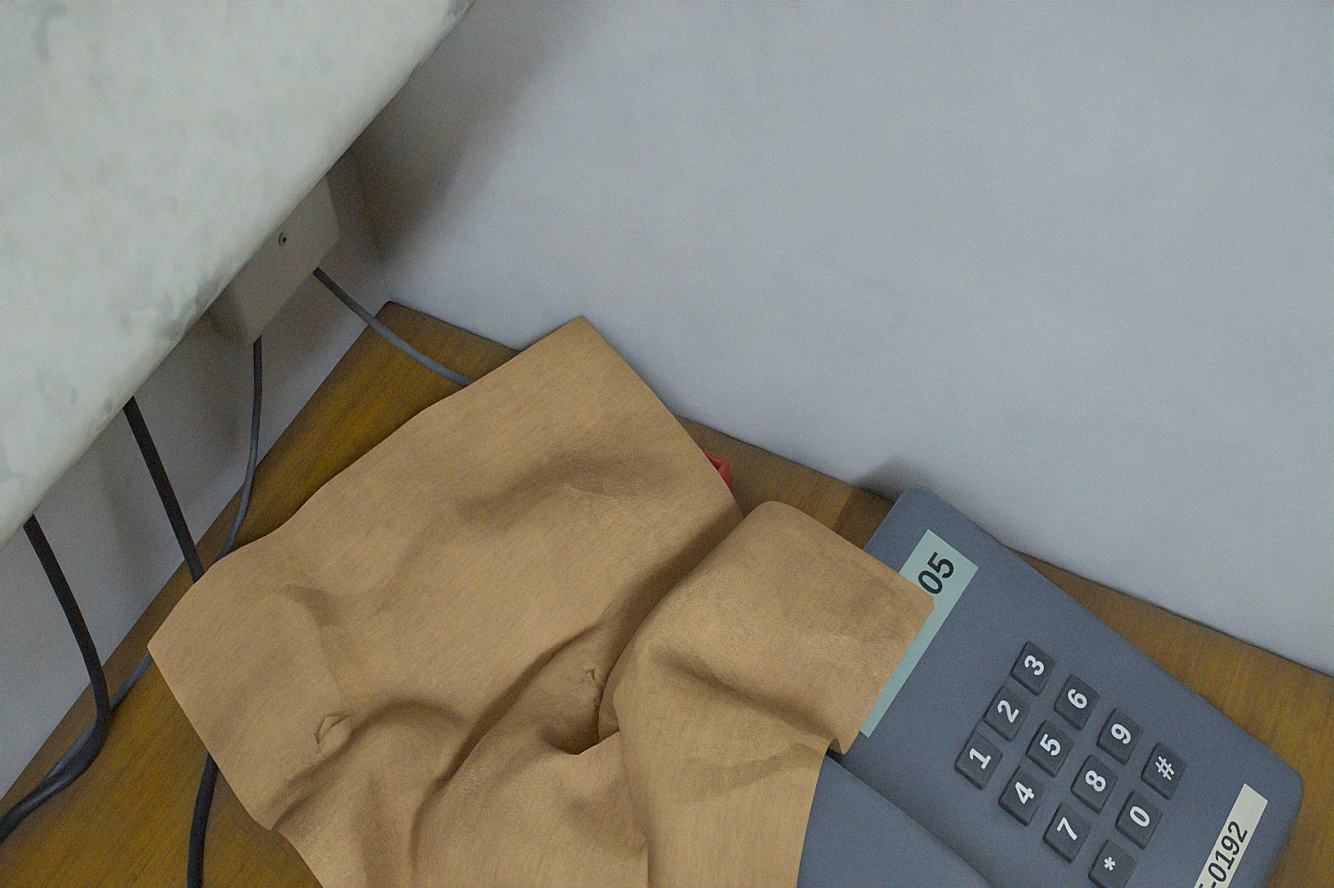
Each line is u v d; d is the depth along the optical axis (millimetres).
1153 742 610
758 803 550
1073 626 638
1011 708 614
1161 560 691
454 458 769
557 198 785
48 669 742
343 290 880
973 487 734
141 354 205
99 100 198
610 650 688
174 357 774
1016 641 633
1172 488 663
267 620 711
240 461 835
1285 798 597
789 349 752
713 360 788
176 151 207
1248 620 681
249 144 217
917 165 644
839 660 619
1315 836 614
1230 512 652
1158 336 623
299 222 794
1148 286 612
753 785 555
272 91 219
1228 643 678
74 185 196
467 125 792
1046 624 638
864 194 670
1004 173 621
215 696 698
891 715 615
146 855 693
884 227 674
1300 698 655
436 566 724
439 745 673
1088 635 635
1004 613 640
